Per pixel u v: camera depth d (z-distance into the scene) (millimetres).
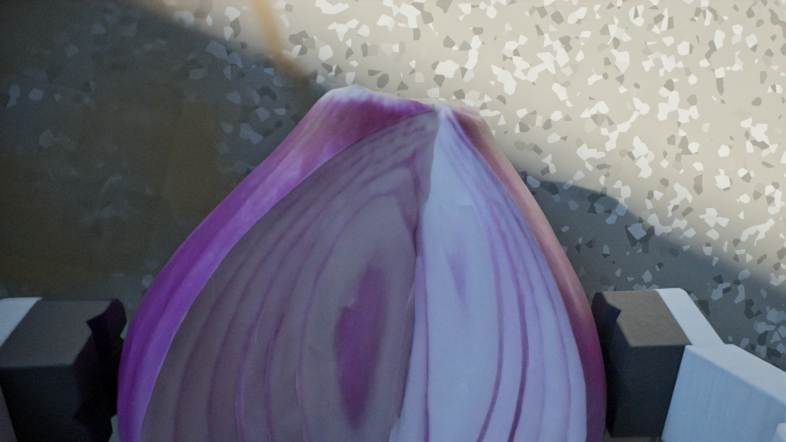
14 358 82
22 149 127
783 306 158
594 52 147
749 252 156
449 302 97
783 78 156
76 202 129
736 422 92
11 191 127
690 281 154
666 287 153
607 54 148
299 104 136
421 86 141
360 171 91
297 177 87
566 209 148
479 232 95
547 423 90
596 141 148
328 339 92
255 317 85
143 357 80
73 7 127
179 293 81
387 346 99
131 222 131
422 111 97
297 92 136
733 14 153
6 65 126
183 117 132
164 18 131
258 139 135
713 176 154
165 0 131
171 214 132
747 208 156
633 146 150
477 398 94
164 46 131
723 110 153
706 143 153
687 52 151
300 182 86
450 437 97
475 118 101
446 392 97
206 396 82
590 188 148
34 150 127
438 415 98
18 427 85
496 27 143
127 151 130
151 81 131
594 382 89
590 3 147
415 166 97
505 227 94
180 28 132
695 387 97
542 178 146
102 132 129
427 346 99
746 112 155
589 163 148
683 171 152
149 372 78
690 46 151
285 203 85
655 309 105
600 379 91
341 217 90
